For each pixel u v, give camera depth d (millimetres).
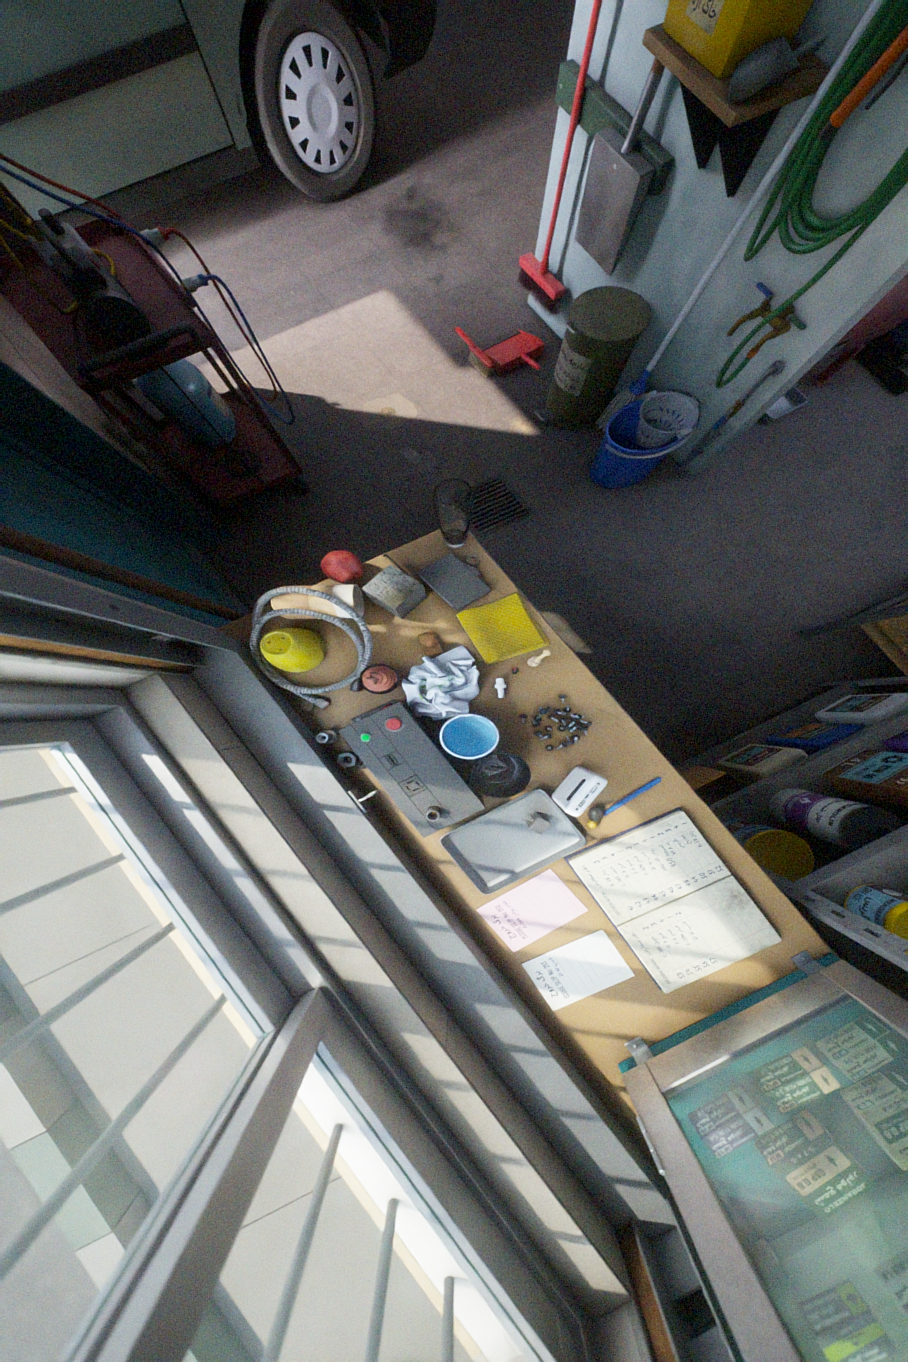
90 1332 216
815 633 1539
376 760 560
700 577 1631
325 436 1692
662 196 1131
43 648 375
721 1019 570
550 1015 584
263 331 1741
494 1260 406
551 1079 530
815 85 788
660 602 1621
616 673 1591
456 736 613
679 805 614
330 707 629
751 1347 310
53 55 1197
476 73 1875
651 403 1424
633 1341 421
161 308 1016
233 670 585
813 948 594
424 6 1419
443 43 1892
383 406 1705
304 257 1778
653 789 617
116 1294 229
